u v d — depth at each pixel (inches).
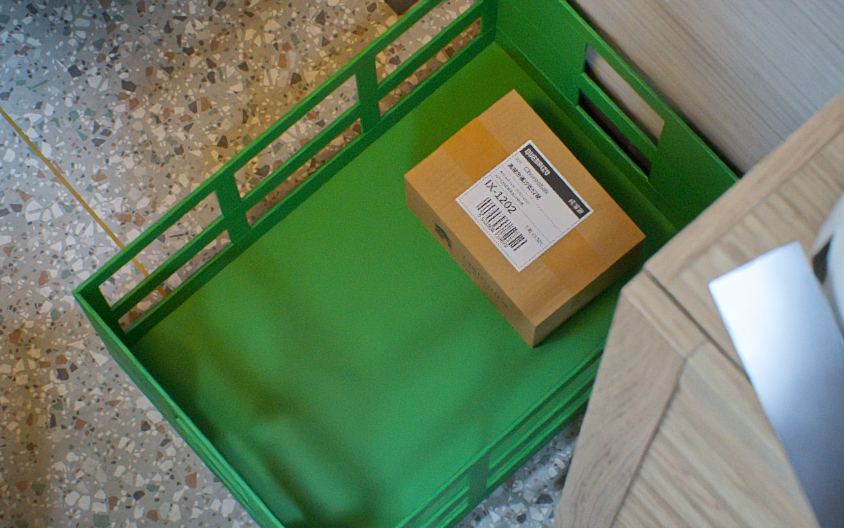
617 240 87.44
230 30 94.33
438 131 92.71
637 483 65.27
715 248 50.60
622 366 55.63
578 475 71.28
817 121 51.44
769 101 75.23
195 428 78.74
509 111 88.94
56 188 92.40
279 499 88.43
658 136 87.57
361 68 83.78
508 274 87.06
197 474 89.04
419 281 90.91
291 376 89.82
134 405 89.83
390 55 94.00
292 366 89.94
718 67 76.90
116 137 93.01
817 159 51.18
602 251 87.31
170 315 90.55
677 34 77.91
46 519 88.55
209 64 93.91
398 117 92.30
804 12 67.69
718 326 50.09
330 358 90.03
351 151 91.21
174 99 93.48
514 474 89.00
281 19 94.46
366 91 86.43
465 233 87.53
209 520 88.52
